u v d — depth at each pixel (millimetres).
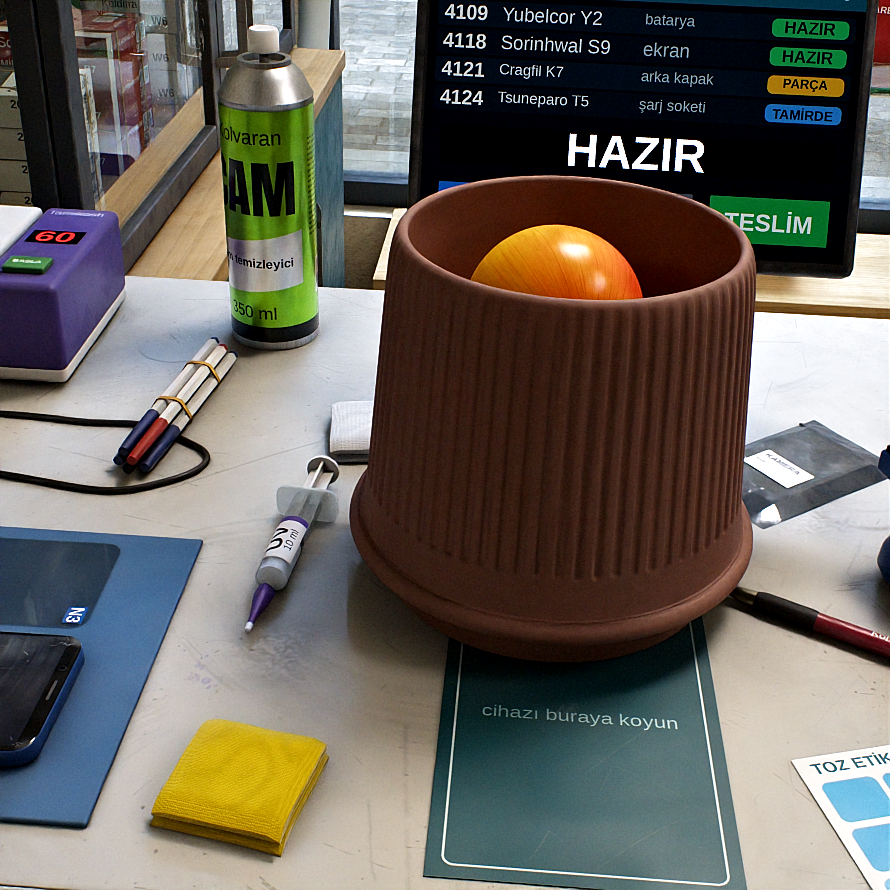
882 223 2445
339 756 519
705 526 558
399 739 528
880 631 600
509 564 540
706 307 504
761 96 715
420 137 728
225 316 878
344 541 650
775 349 860
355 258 2498
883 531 674
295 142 770
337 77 1842
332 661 570
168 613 591
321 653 574
